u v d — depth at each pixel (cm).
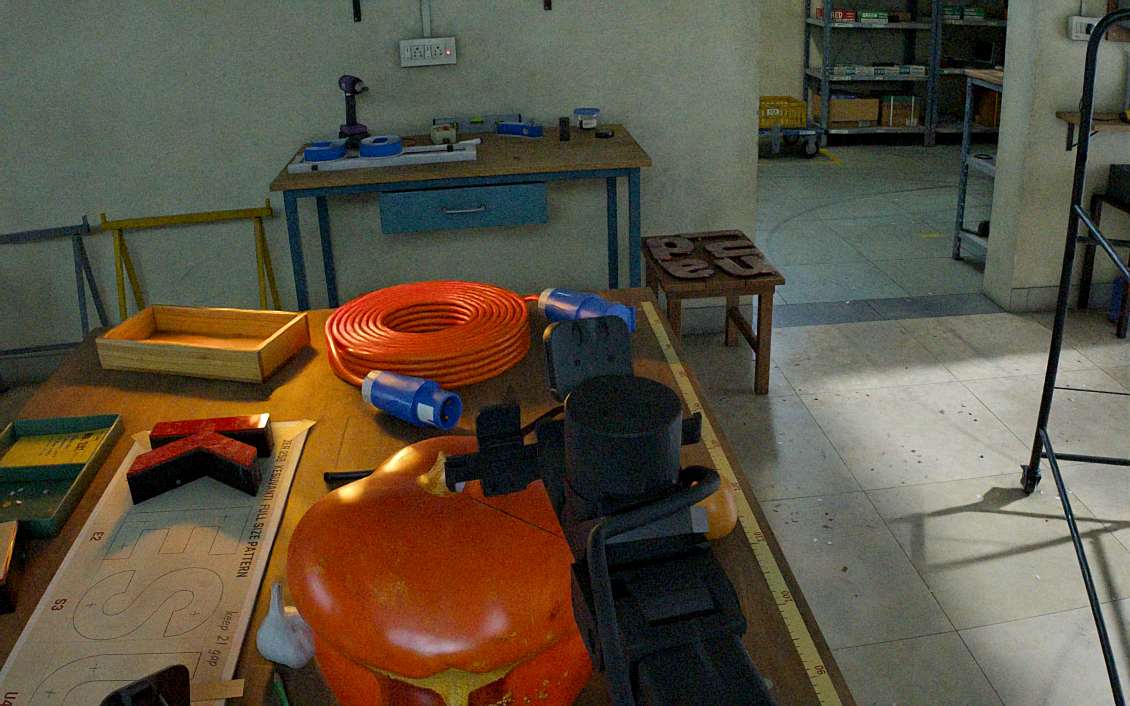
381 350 130.7
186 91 306.3
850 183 567.7
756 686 40.1
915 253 441.1
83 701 75.2
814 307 380.2
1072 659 187.1
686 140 330.8
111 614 86.3
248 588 90.4
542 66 316.1
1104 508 238.3
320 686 78.6
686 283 289.0
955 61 657.0
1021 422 285.1
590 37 313.9
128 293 331.0
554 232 339.0
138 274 328.8
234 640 83.3
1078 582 210.8
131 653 81.2
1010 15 343.2
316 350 145.8
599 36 314.0
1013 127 352.1
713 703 39.4
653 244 321.9
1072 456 238.4
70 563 93.9
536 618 61.8
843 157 635.1
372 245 334.1
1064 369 318.9
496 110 320.3
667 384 130.7
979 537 231.1
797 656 80.2
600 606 42.7
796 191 551.3
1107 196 348.1
